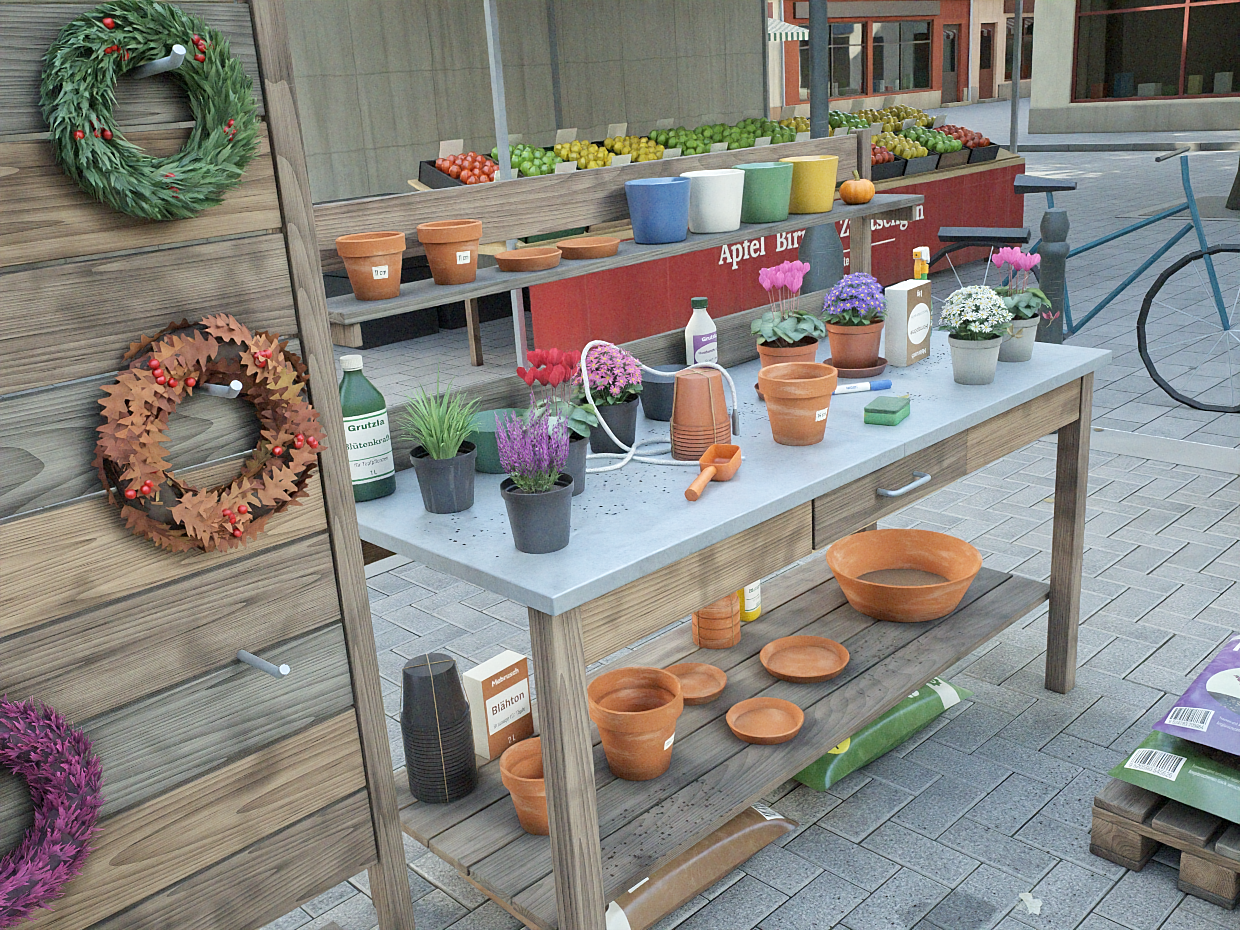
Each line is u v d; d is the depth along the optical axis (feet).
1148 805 7.463
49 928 5.093
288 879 5.912
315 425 5.277
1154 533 12.737
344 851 6.124
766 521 6.425
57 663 4.911
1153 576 11.714
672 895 7.250
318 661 5.803
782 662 8.636
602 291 20.465
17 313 4.559
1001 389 8.010
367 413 6.526
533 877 6.510
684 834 6.789
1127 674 9.927
